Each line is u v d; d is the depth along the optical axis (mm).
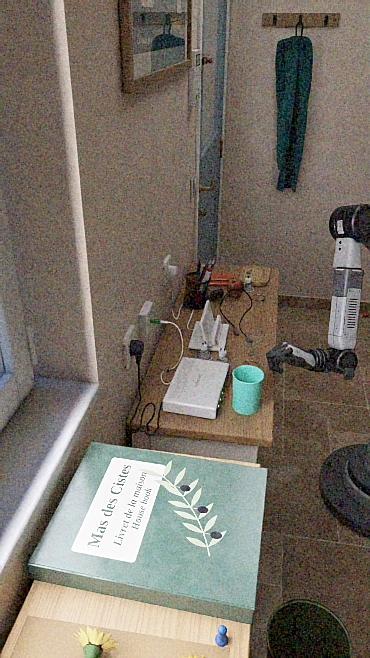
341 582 1771
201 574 713
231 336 1575
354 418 2513
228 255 3407
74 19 741
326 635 1445
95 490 840
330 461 2198
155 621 691
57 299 936
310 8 2664
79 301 931
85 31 785
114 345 1105
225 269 2006
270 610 1685
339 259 1427
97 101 865
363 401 2628
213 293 1760
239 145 3054
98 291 964
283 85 2801
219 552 743
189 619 694
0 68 755
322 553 1868
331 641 1433
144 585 699
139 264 1258
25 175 830
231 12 2730
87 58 803
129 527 779
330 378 2796
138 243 1229
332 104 2865
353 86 2805
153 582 702
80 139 806
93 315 948
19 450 850
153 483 854
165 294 1631
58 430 893
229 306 1743
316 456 2288
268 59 2809
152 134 1266
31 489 779
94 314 953
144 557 735
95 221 911
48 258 898
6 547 693
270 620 1389
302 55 2697
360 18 2649
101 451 916
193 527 780
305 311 3447
